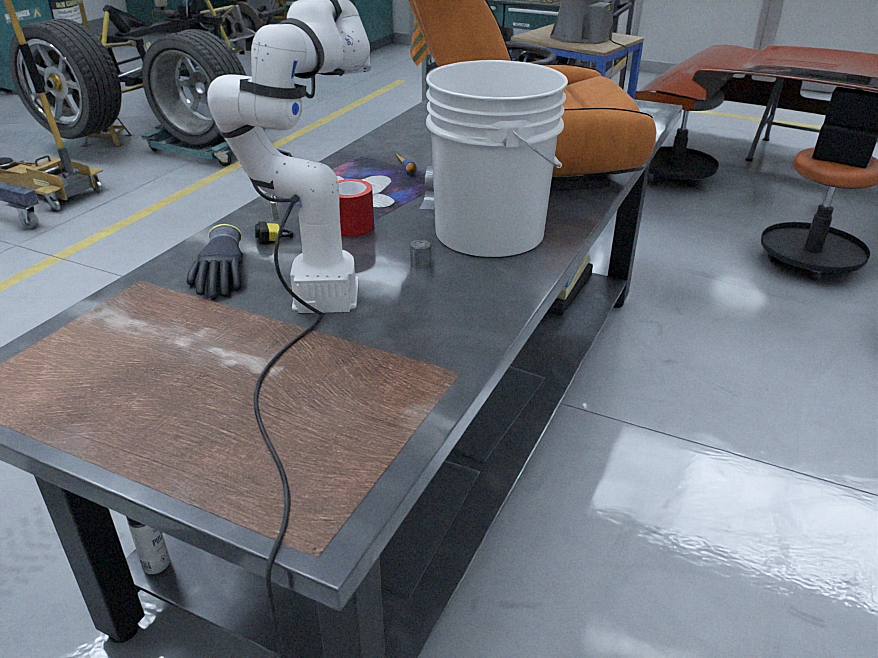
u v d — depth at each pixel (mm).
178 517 1050
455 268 1659
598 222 1860
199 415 1233
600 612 1814
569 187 2029
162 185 4023
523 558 1949
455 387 1300
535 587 1874
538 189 1644
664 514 2077
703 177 3927
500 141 1529
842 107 2915
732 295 3074
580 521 2055
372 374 1329
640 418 2421
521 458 2061
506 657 1714
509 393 2291
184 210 3755
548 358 2457
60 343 1407
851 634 1766
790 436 2350
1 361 1360
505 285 1597
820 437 2347
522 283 1604
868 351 2741
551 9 3586
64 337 1424
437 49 1763
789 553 1965
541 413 2222
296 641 1590
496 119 1512
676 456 2272
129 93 5459
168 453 1157
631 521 2056
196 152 4242
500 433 2137
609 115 1891
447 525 1851
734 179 4119
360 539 1018
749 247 3435
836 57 4075
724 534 2018
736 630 1774
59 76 4079
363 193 1753
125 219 3664
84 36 3993
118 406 1252
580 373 2623
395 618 1638
